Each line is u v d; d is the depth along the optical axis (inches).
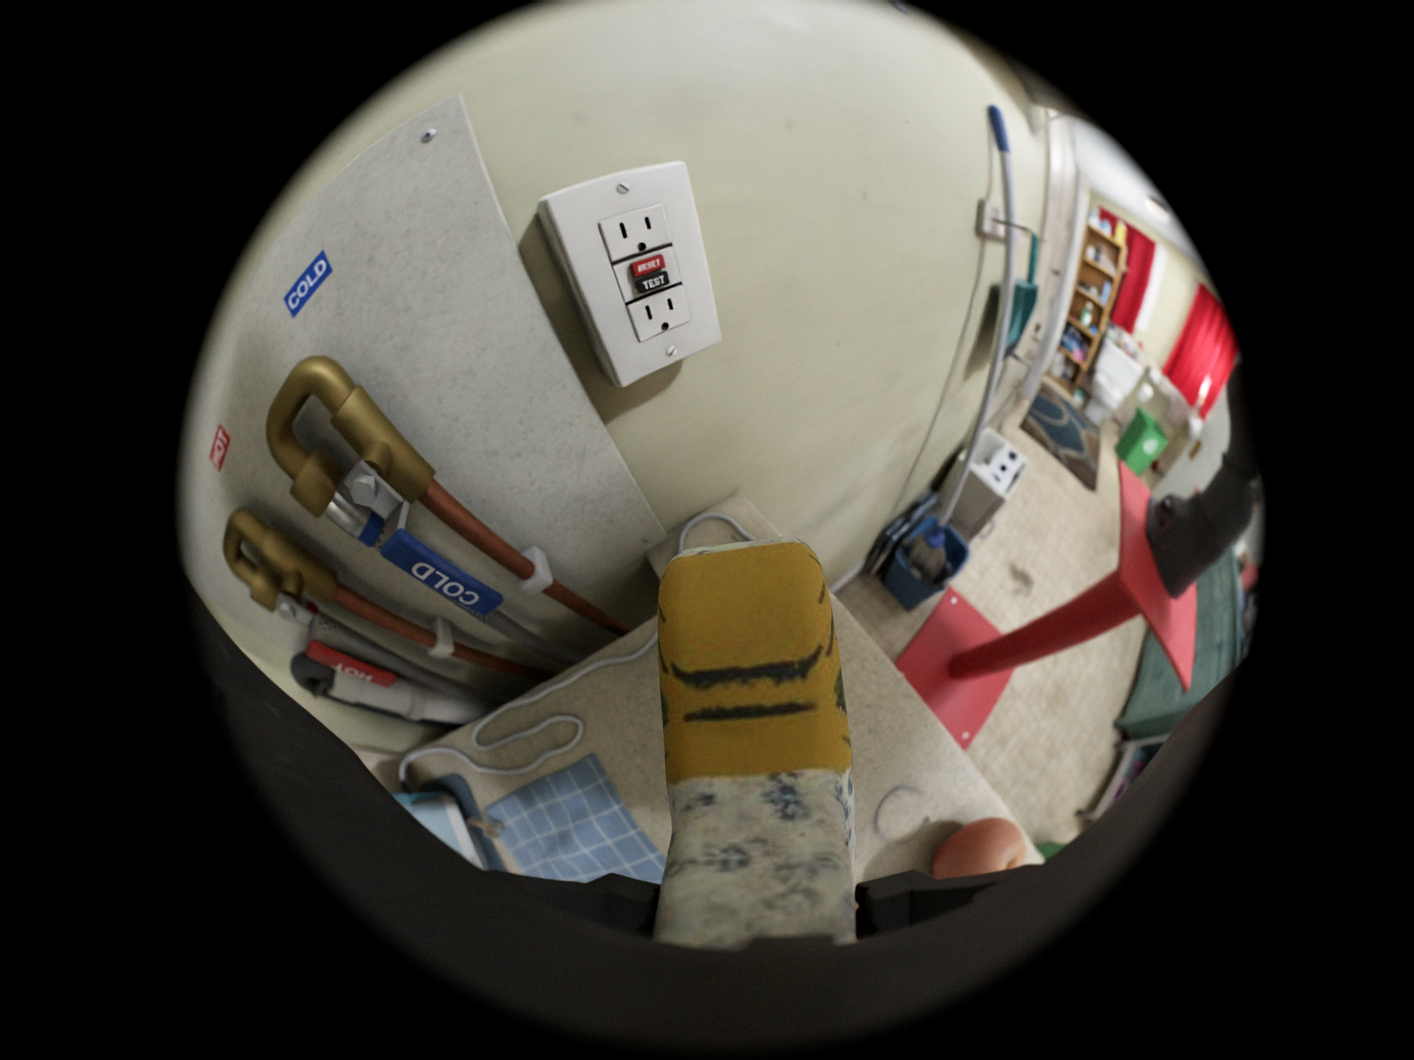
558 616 12.95
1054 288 23.47
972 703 30.95
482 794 7.33
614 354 5.76
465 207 2.35
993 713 29.13
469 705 10.68
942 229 8.32
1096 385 44.81
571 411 6.88
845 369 12.31
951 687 33.37
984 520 33.56
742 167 4.53
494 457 6.35
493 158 2.02
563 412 6.77
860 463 19.86
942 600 40.89
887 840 5.37
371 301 2.26
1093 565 34.01
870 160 4.97
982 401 18.23
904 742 7.31
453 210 2.24
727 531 12.91
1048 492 45.94
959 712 30.91
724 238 6.04
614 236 3.93
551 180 3.13
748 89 2.49
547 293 5.03
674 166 3.28
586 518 9.48
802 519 20.44
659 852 6.28
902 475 27.95
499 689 14.24
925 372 16.67
